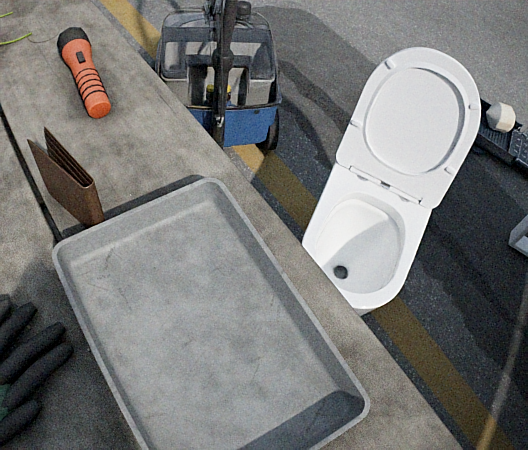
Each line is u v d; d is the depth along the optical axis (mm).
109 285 471
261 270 484
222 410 408
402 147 1079
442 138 1016
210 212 526
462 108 954
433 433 400
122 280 475
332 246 1252
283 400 416
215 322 456
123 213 477
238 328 454
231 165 568
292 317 457
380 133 1088
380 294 994
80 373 423
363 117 1080
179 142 584
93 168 555
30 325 445
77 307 418
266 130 1501
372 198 1148
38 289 467
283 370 432
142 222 496
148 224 505
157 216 503
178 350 438
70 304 461
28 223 510
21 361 398
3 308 433
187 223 516
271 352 442
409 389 427
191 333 449
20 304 456
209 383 422
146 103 619
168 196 491
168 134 590
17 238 498
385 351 450
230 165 568
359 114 1081
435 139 1026
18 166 553
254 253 485
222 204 513
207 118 1410
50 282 473
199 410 407
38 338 414
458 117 969
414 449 391
